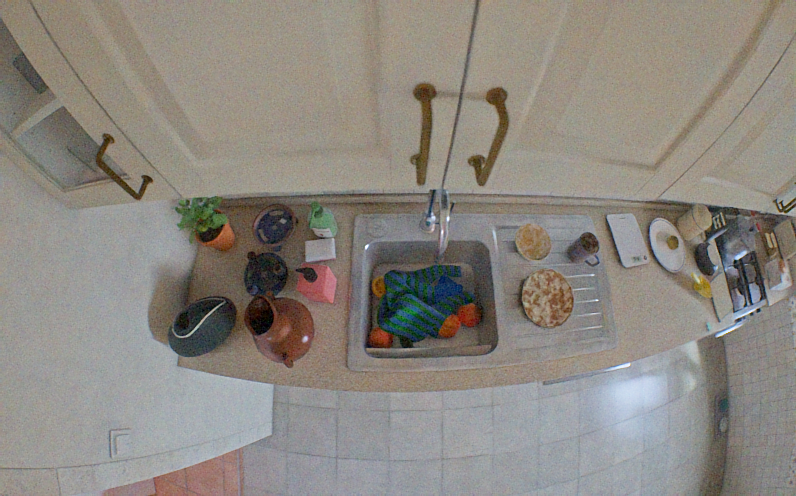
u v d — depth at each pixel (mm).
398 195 983
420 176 298
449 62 217
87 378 404
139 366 600
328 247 908
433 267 1064
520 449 1340
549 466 1267
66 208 397
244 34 184
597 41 175
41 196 321
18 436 149
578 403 1423
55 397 291
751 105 155
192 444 745
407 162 339
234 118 267
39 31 96
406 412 1482
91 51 149
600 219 966
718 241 910
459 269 1073
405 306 916
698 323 748
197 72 209
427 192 973
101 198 379
